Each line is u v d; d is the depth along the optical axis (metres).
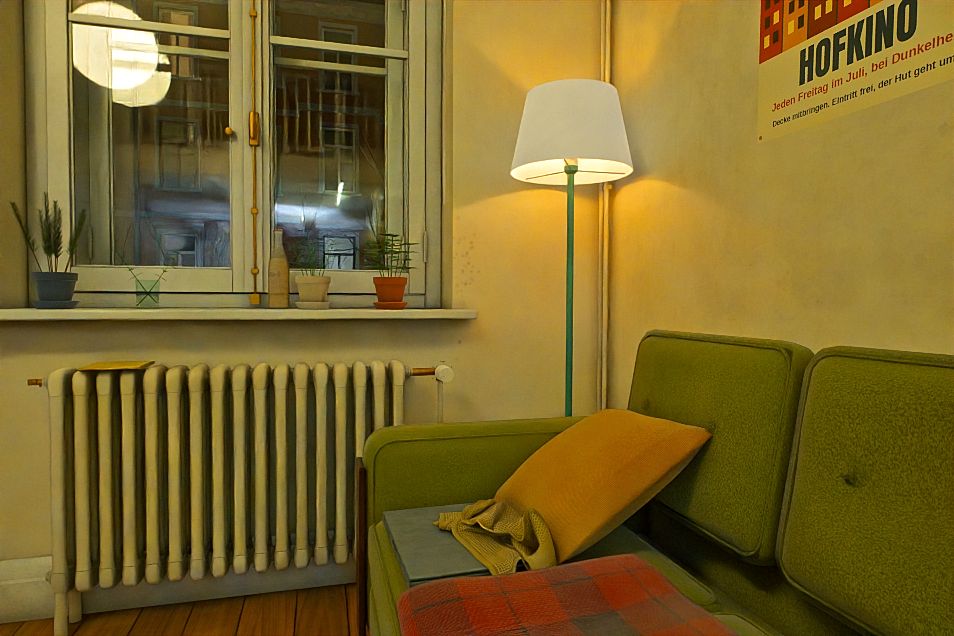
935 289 0.980
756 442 1.033
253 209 1.955
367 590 1.398
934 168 0.981
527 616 0.816
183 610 1.737
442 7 2.138
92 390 1.599
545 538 1.015
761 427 1.029
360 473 1.377
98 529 1.683
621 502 1.077
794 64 1.267
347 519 1.925
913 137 1.015
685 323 1.649
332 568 1.895
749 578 1.152
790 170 1.280
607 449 1.165
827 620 0.974
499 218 2.027
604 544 1.163
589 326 2.126
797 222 1.262
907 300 1.026
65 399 1.604
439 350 1.987
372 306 2.105
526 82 2.038
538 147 1.719
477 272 2.013
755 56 1.382
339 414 1.741
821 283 1.202
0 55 1.681
